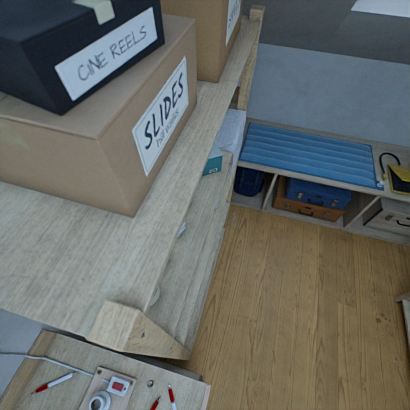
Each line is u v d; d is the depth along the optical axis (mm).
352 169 1751
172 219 371
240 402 1466
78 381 785
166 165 434
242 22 797
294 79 1759
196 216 773
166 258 337
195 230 745
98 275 321
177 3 474
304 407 1459
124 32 279
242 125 1046
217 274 1905
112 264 329
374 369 1575
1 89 269
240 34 746
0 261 328
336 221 2133
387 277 1921
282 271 1930
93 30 245
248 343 1643
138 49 308
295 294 1832
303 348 1633
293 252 2024
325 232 2137
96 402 732
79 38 236
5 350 684
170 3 477
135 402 759
